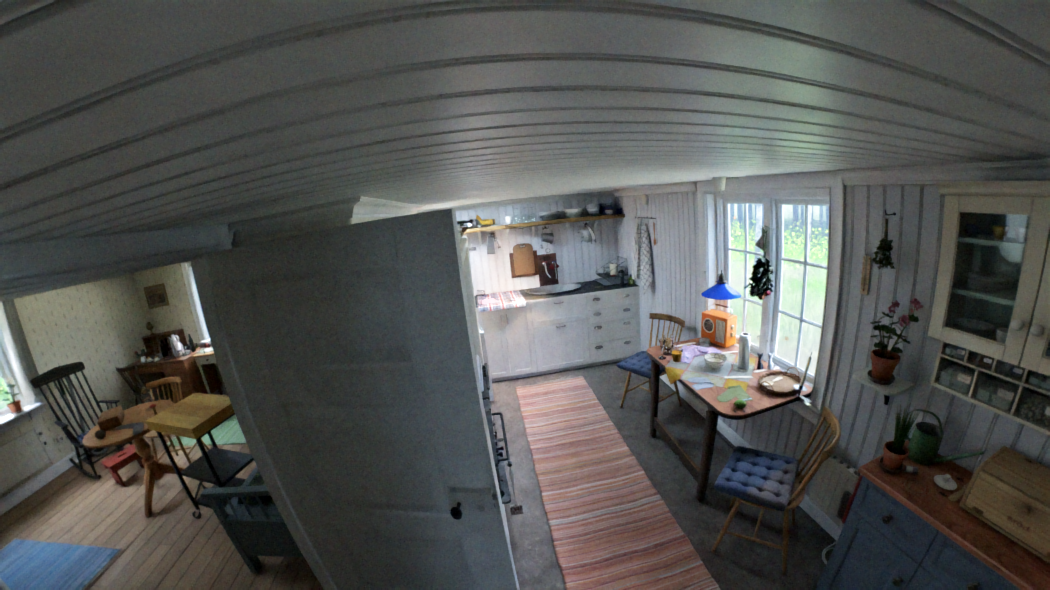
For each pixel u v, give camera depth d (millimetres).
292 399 1222
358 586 1507
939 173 940
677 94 394
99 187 311
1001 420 796
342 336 1143
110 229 597
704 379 2188
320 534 1416
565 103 427
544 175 1483
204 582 1538
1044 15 112
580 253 4652
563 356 4291
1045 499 547
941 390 1034
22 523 1637
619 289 4185
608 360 4433
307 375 1189
